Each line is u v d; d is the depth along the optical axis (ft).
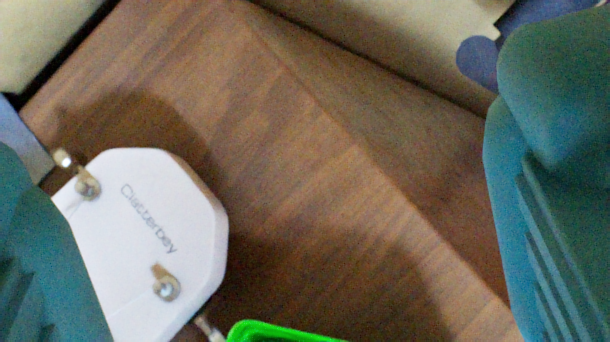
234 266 2.021
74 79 2.188
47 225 0.332
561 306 0.298
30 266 0.325
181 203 1.916
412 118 2.872
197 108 2.092
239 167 2.047
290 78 2.041
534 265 0.322
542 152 0.306
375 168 1.964
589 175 0.298
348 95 2.479
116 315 1.913
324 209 1.982
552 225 0.291
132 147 2.124
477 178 2.891
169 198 1.924
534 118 0.305
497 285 1.924
